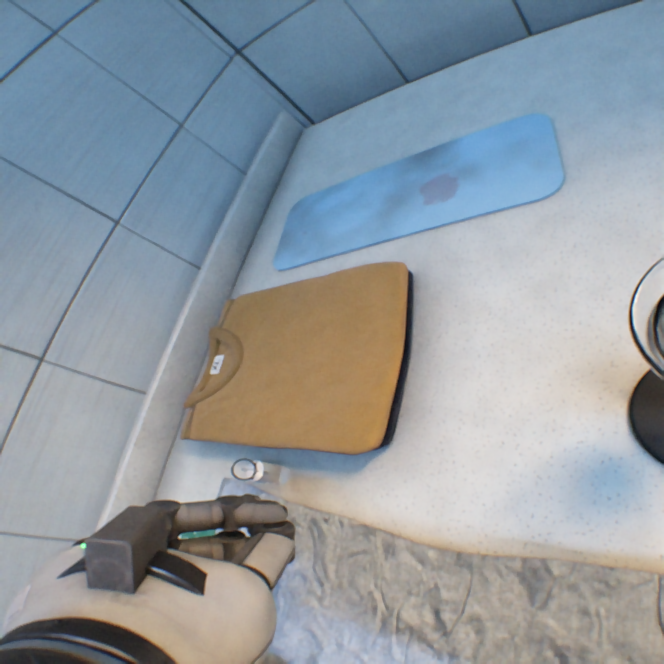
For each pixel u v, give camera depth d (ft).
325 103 2.356
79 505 1.355
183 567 0.407
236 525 0.677
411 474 0.951
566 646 0.604
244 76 2.116
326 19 1.824
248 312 1.486
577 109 1.174
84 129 1.462
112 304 1.532
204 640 0.337
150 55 1.679
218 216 1.944
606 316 0.857
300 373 1.184
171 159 1.761
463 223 1.231
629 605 0.585
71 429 1.373
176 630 0.329
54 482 1.303
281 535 0.629
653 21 1.147
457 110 1.528
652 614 0.557
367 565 0.893
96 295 1.487
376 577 0.867
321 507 1.046
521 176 1.170
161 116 1.727
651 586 0.581
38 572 0.399
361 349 1.092
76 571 0.378
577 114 1.164
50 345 1.352
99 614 0.315
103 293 1.508
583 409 0.799
